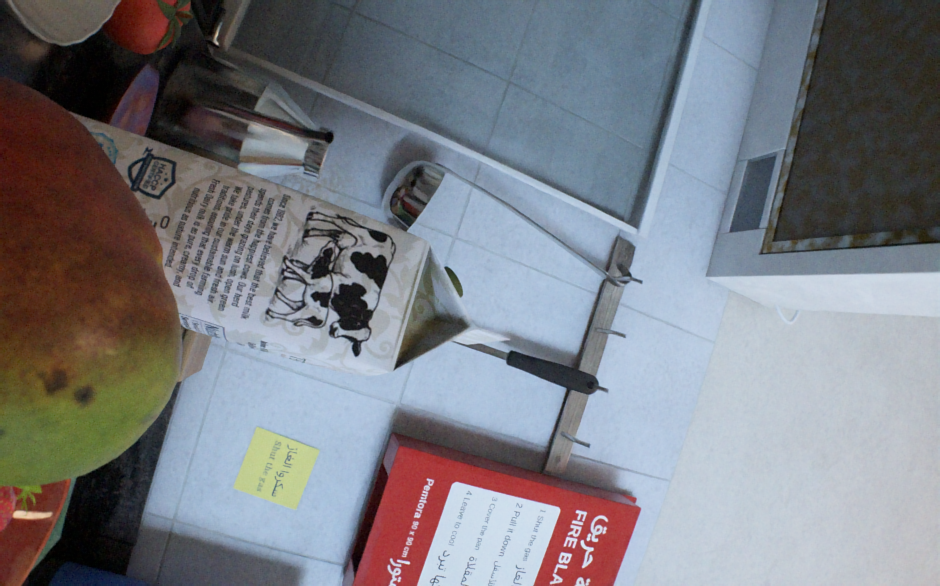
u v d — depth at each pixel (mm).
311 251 242
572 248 676
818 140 605
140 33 263
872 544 866
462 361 644
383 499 559
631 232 666
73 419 121
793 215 612
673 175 712
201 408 569
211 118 407
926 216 452
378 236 255
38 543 272
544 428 675
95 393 123
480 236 644
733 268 681
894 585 889
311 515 604
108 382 125
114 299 127
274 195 242
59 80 260
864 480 851
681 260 720
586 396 674
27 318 113
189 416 566
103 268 127
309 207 247
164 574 562
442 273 267
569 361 681
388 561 563
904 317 863
